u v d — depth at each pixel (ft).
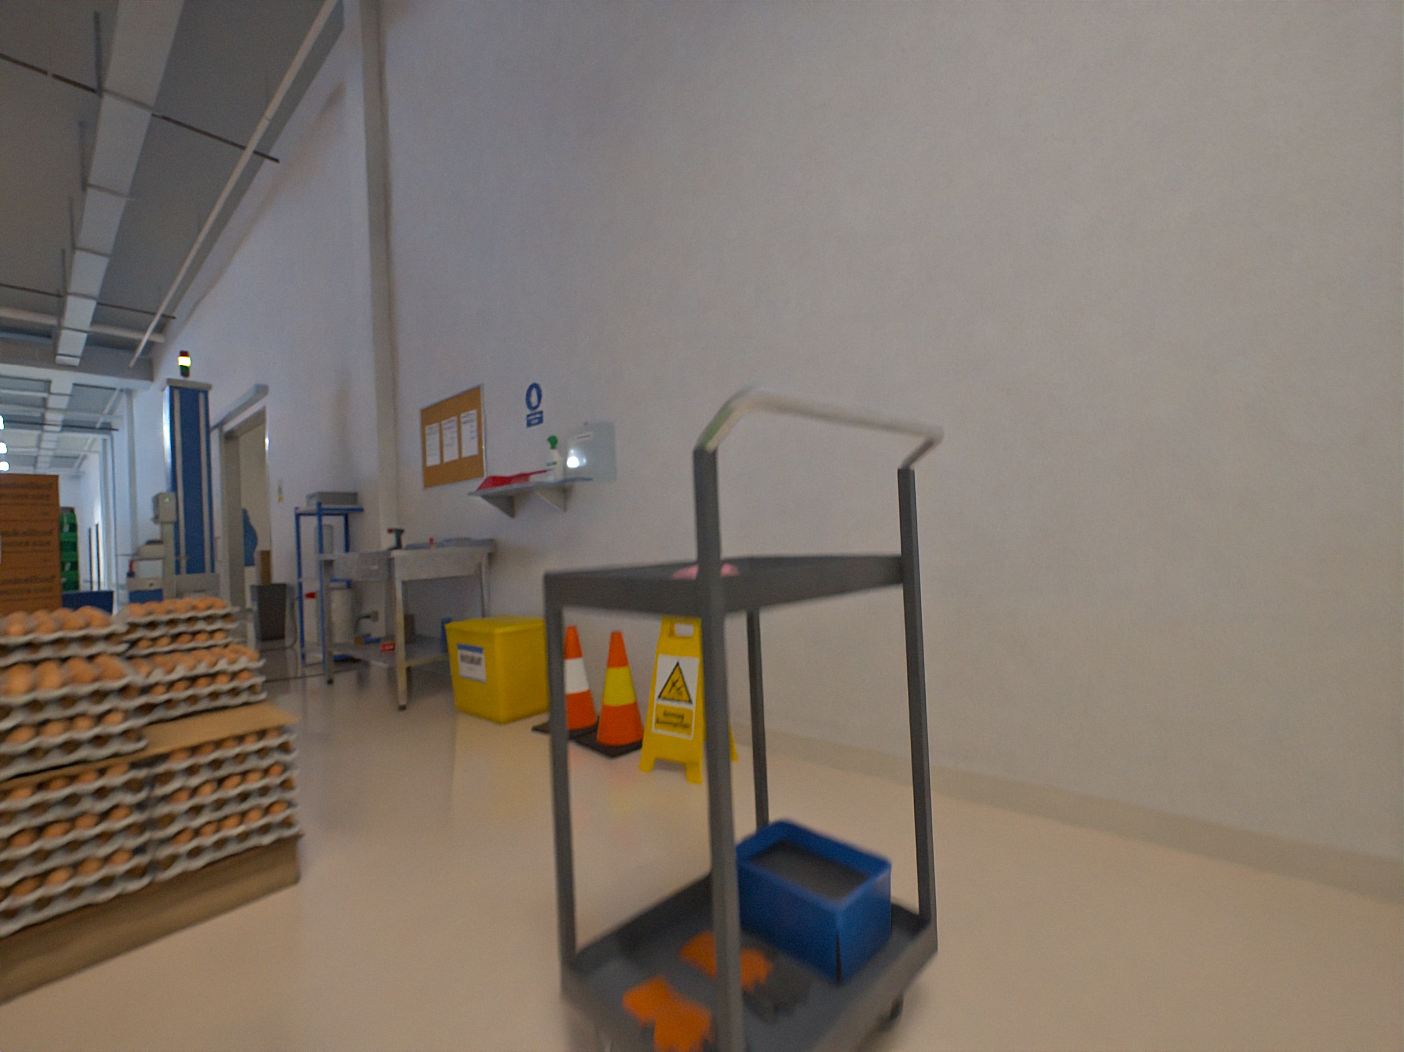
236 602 29.023
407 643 13.144
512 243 11.938
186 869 4.782
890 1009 3.480
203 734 4.945
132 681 4.482
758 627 4.491
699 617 2.430
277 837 5.258
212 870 4.920
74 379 41.129
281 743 5.273
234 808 4.925
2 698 4.003
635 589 2.722
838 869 3.873
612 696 8.558
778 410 2.378
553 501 10.740
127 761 4.508
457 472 13.554
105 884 4.403
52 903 4.182
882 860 3.748
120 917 4.494
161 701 5.362
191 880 4.810
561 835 3.299
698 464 2.390
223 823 4.887
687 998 3.263
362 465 16.168
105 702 4.418
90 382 41.964
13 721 4.036
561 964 3.322
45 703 4.223
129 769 4.492
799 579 2.893
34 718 4.107
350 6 15.972
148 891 4.493
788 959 3.527
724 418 2.285
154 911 4.637
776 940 3.610
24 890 4.052
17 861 4.088
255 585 21.166
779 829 4.302
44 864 4.145
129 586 15.592
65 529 47.483
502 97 12.053
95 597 18.203
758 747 4.453
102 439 64.468
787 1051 2.899
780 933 3.583
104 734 4.441
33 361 38.244
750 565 4.553
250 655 5.919
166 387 17.125
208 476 17.511
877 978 3.345
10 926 3.988
